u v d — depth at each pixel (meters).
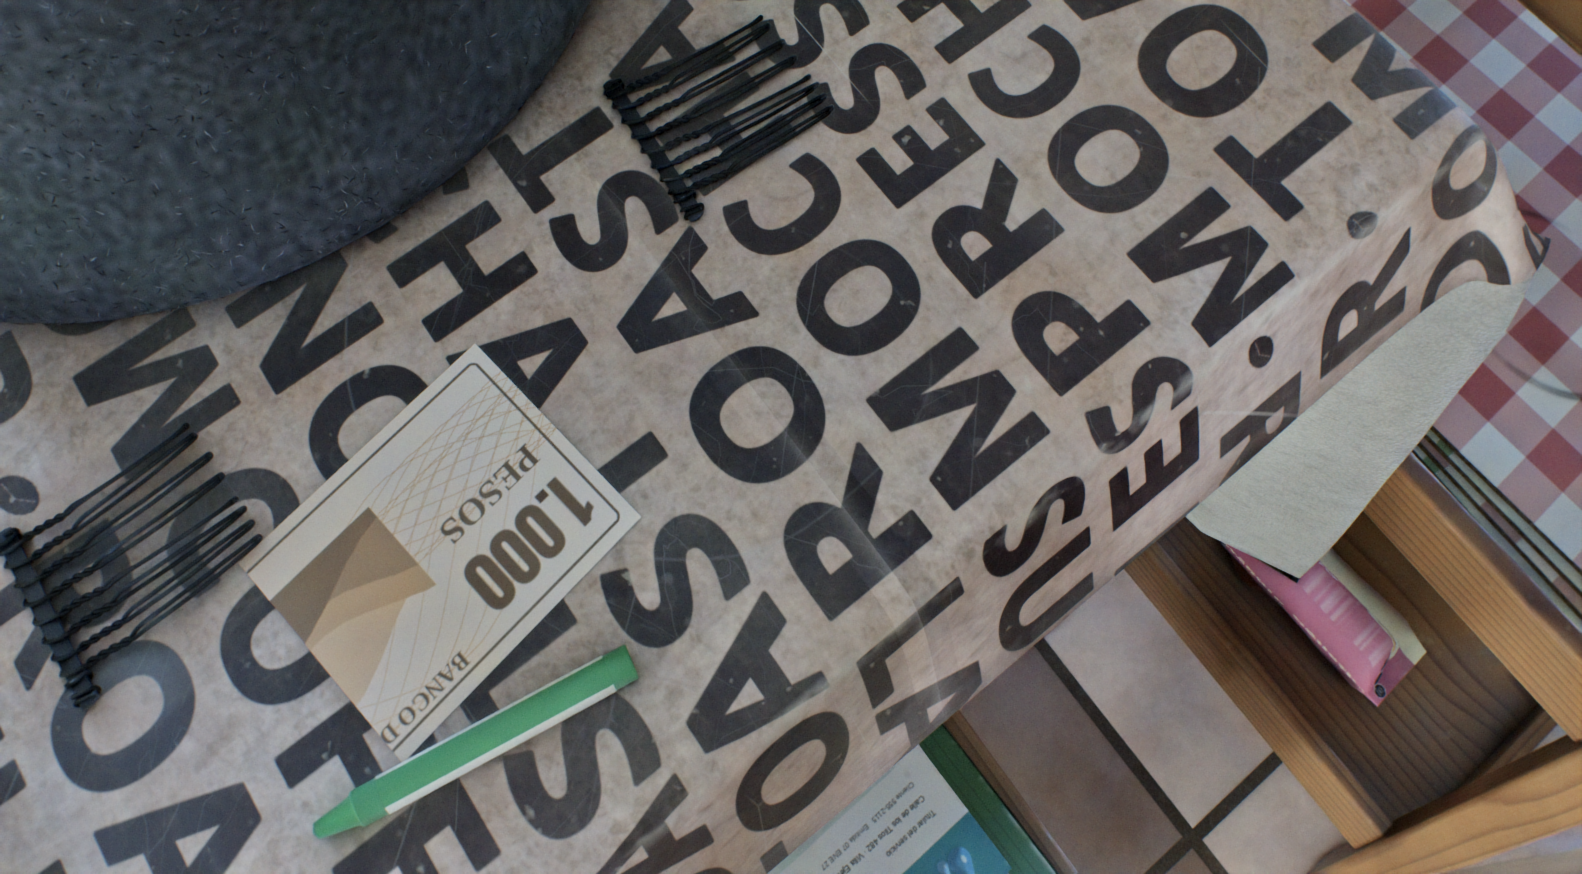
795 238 0.364
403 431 0.341
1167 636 1.122
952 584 0.327
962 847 0.604
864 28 0.391
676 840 0.309
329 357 0.350
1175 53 0.386
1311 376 0.382
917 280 0.358
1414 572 1.006
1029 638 0.362
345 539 0.330
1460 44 0.801
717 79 0.385
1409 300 0.393
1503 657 0.696
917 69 0.385
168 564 0.328
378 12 0.328
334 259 0.362
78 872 0.300
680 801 0.306
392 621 0.321
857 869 0.601
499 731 0.303
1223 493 0.604
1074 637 1.123
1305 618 0.955
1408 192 0.369
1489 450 0.698
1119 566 0.371
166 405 0.345
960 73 0.385
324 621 0.322
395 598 0.324
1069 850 1.055
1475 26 0.806
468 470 0.337
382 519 0.332
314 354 0.351
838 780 0.340
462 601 0.323
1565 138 0.774
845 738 0.330
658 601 0.323
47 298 0.340
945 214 0.366
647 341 0.352
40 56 0.288
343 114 0.336
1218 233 0.361
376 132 0.343
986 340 0.350
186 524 0.333
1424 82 0.380
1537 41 0.801
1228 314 0.352
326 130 0.335
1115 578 1.143
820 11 0.394
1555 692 0.675
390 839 0.301
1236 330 0.351
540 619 0.321
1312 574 0.950
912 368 0.347
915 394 0.344
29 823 0.304
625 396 0.345
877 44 0.389
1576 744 0.686
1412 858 0.877
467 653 0.318
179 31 0.297
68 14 0.280
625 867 0.303
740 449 0.339
